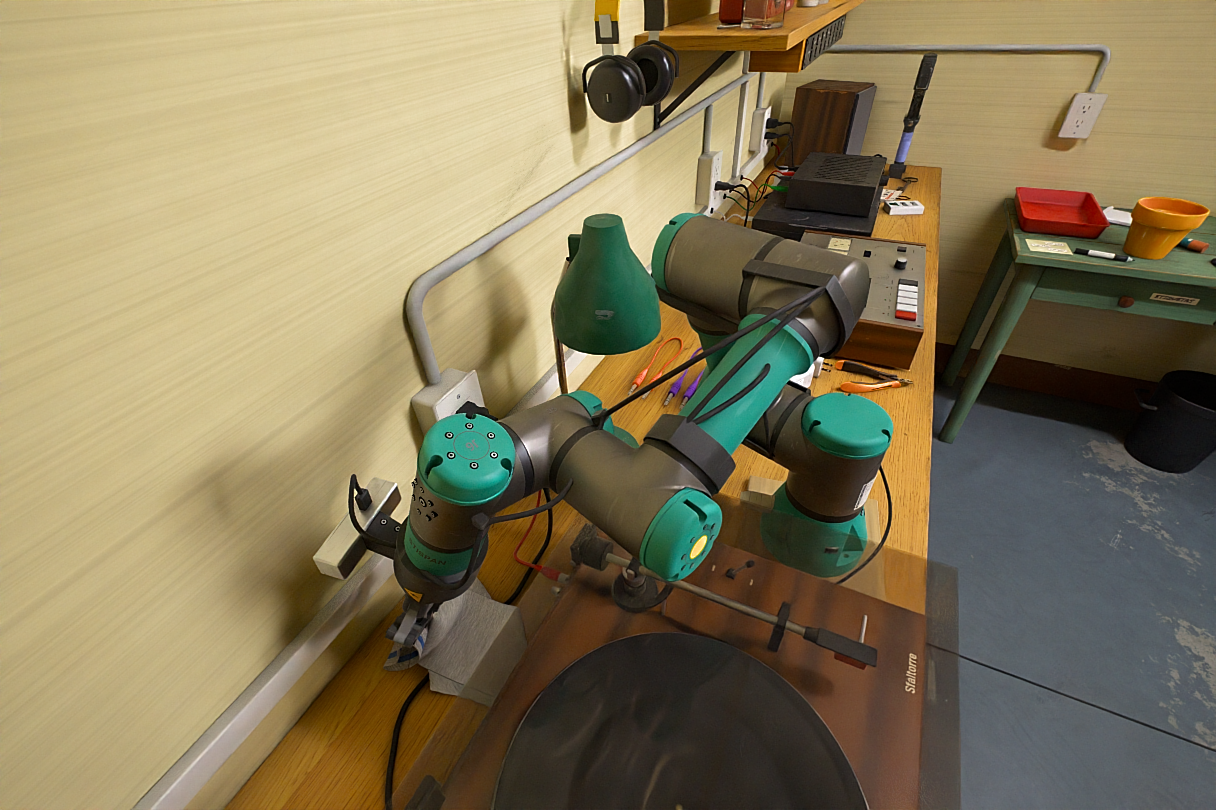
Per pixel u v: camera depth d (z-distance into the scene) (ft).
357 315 1.638
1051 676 4.345
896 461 2.626
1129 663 4.394
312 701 1.884
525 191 2.251
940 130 5.933
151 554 1.276
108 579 1.207
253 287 1.333
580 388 3.206
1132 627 4.622
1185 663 4.374
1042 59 5.252
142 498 1.228
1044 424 6.614
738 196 5.658
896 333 3.050
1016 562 5.160
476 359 2.240
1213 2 4.590
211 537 1.399
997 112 5.632
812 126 5.678
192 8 1.082
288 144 1.322
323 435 1.638
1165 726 4.033
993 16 5.228
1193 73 4.874
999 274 6.226
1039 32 5.153
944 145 5.996
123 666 1.284
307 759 1.737
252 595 1.555
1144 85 5.052
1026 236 5.181
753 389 1.233
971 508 5.680
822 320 1.258
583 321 1.983
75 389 1.068
